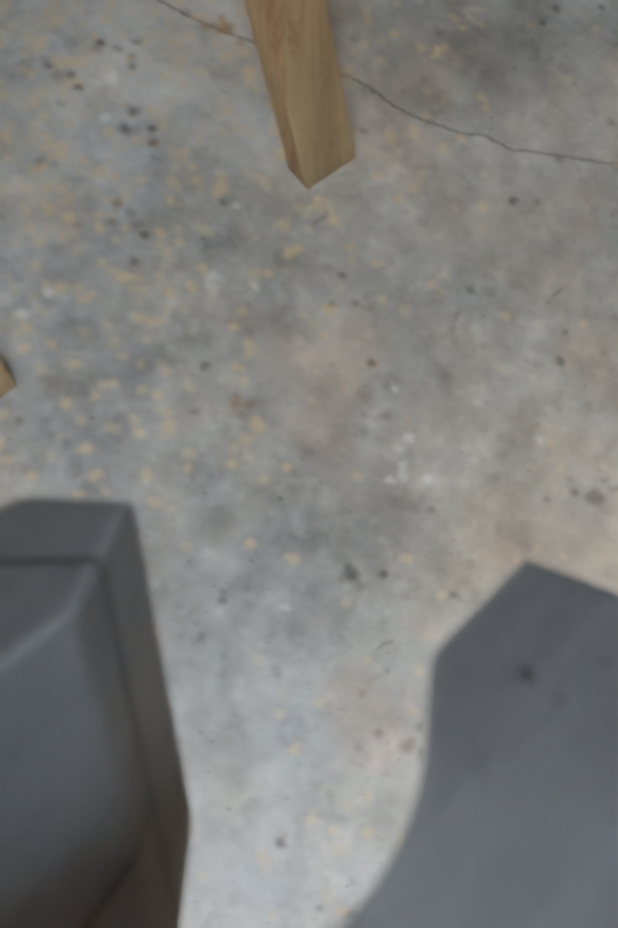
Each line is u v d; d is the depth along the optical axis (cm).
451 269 171.4
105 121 166.8
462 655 12.3
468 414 167.0
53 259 161.1
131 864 14.9
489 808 10.6
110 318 160.7
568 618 13.3
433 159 174.8
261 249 166.8
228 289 164.6
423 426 165.4
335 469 161.8
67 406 157.1
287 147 165.7
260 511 158.7
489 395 168.2
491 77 179.5
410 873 9.9
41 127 164.9
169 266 163.8
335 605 157.7
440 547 162.1
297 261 167.4
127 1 171.4
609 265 176.2
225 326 163.4
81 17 169.6
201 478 158.2
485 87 179.0
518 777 11.0
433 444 165.1
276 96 158.2
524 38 182.1
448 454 165.2
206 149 168.6
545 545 164.9
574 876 10.2
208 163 168.2
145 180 165.9
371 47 176.9
